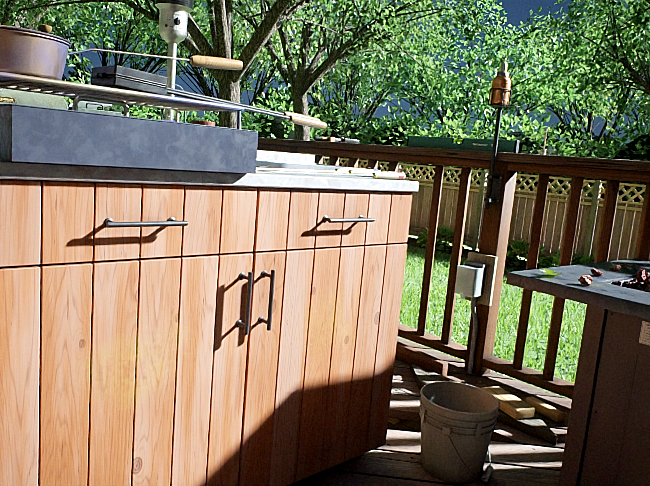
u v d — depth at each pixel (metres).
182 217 1.191
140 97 1.266
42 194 1.001
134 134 1.053
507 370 2.567
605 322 1.529
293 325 1.448
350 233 1.532
